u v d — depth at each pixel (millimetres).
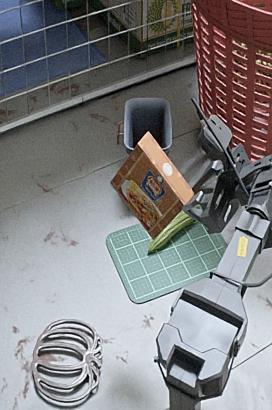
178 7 2194
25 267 1525
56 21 2426
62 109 1977
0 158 1825
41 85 2102
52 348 1359
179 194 1139
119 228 1623
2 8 2524
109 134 1906
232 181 1039
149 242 1582
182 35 2264
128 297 1463
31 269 1521
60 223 1634
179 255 1551
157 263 1533
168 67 2134
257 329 1396
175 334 775
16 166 1799
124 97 2048
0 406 1253
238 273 849
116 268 1524
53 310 1433
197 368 765
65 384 1275
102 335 1386
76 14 2474
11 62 2203
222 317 808
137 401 1268
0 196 1708
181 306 804
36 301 1451
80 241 1589
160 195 1161
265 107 1534
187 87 2093
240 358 1341
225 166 1029
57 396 1274
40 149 1854
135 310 1436
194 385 752
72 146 1864
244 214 920
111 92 2055
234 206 1071
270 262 1539
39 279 1499
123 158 1825
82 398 1256
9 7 2529
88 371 1298
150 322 1412
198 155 1836
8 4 2549
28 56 2234
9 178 1761
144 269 1519
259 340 1374
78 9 2506
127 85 2071
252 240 889
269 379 1302
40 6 2506
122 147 1861
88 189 1729
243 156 1105
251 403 1262
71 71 2162
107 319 1417
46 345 1343
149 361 1338
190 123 1948
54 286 1484
